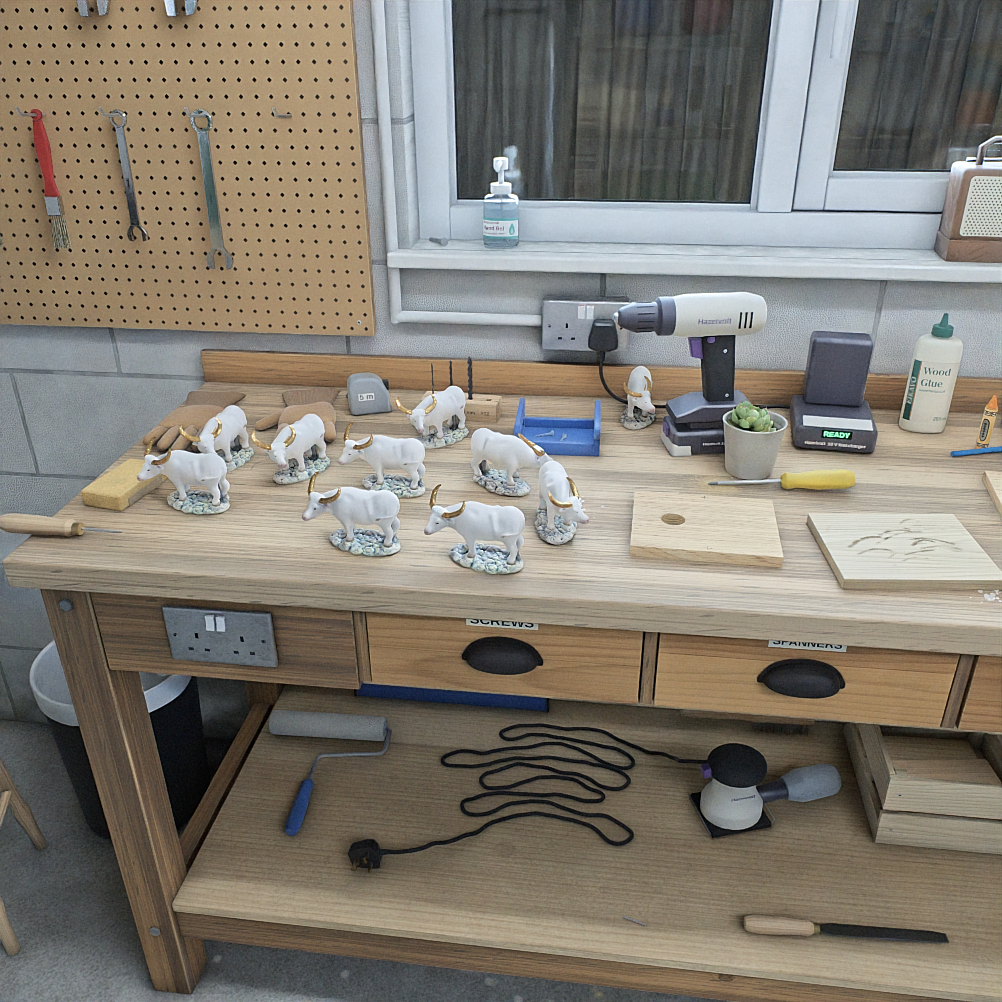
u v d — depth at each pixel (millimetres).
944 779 1678
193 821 1682
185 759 1886
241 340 1691
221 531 1228
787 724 1844
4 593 2049
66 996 1609
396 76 1448
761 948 1426
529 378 1633
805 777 1652
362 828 1641
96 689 1297
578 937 1445
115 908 1765
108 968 1655
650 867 1561
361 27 1422
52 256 1641
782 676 1116
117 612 1228
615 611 1080
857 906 1490
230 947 1690
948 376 1438
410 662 1202
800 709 1155
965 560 1120
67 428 1828
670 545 1157
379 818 1661
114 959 1671
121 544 1200
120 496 1270
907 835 1583
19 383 1795
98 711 1316
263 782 1740
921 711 1132
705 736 1840
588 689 1184
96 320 1687
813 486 1301
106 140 1533
